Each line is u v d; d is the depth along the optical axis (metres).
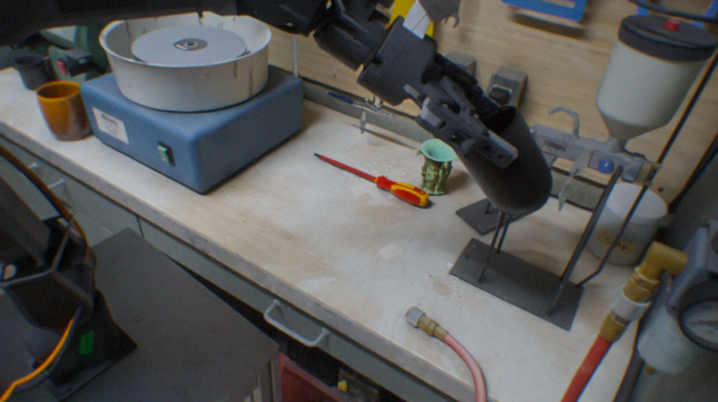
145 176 0.890
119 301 0.671
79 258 0.527
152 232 0.930
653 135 0.808
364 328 0.667
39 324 0.504
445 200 0.904
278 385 0.689
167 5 0.375
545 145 0.605
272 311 0.833
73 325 0.504
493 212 0.874
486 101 0.520
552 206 0.915
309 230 0.811
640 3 0.447
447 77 0.462
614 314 0.389
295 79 0.962
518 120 0.469
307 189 0.898
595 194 0.932
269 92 0.910
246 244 0.774
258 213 0.835
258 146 0.928
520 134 0.470
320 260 0.759
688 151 0.792
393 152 1.019
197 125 0.797
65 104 0.908
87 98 0.882
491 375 0.624
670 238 0.804
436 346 0.652
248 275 0.764
